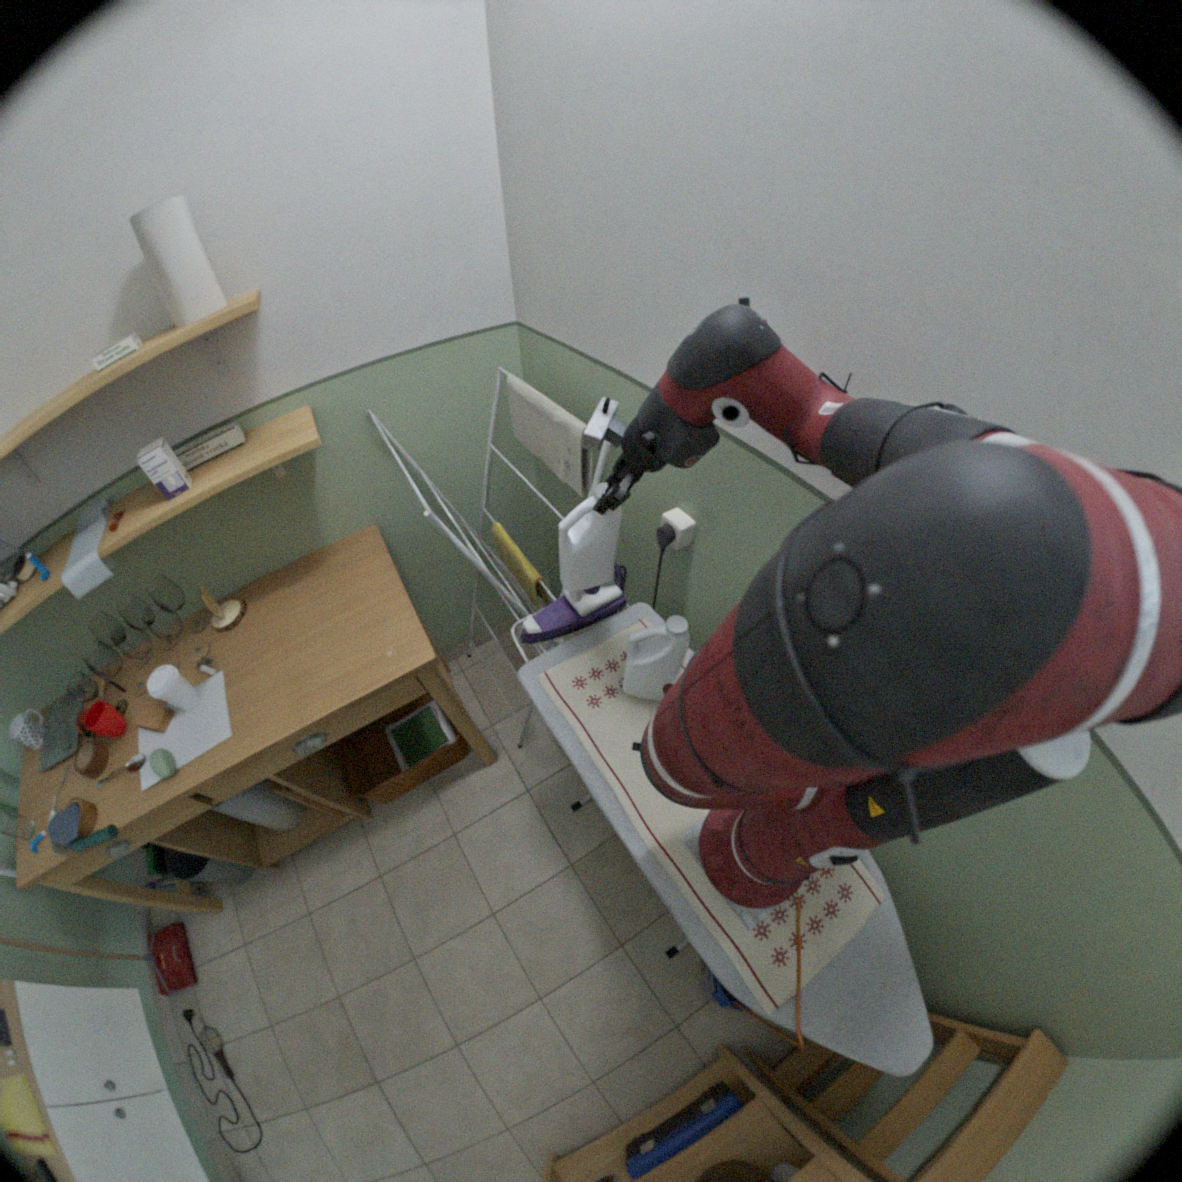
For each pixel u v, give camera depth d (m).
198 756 0.796
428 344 0.966
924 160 0.216
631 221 0.555
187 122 0.331
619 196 0.540
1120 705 0.074
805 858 0.452
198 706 0.873
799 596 0.129
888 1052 0.452
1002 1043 0.457
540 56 0.433
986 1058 0.515
